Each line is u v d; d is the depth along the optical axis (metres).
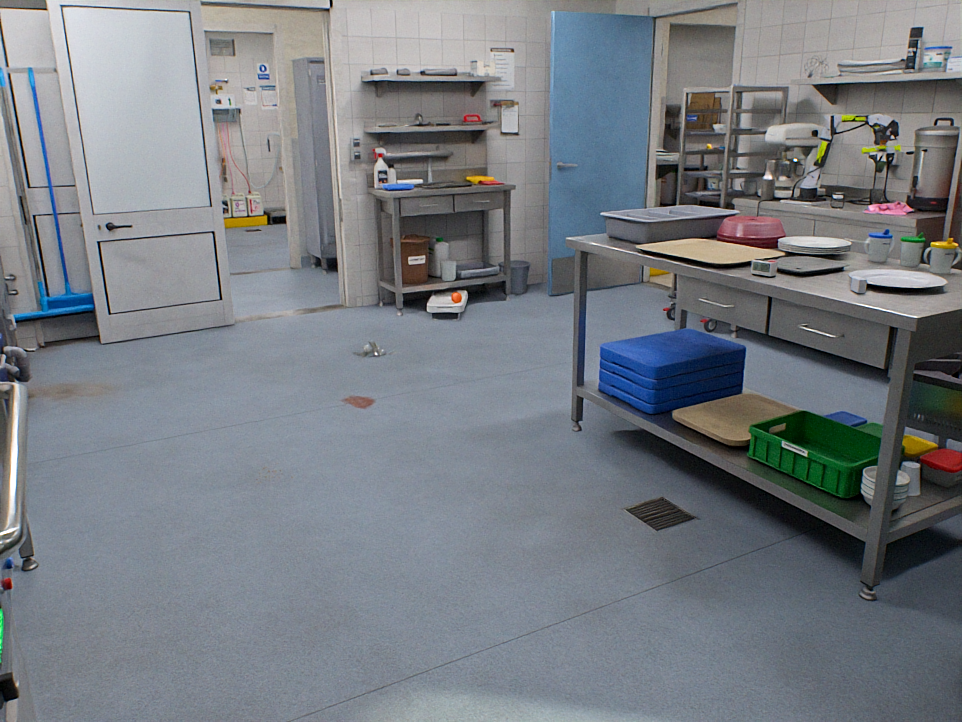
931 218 3.860
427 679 2.042
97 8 4.604
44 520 2.868
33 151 4.811
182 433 3.635
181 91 4.953
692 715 1.909
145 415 3.858
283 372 4.473
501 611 2.315
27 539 2.529
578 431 3.602
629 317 5.560
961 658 2.094
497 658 2.117
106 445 3.513
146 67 4.815
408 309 5.862
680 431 3.026
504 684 2.020
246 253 8.294
